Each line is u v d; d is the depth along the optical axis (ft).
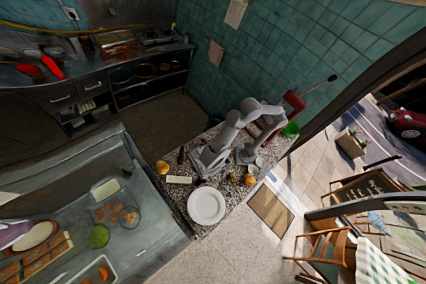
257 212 6.075
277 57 4.128
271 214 6.184
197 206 2.596
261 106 1.876
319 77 3.543
